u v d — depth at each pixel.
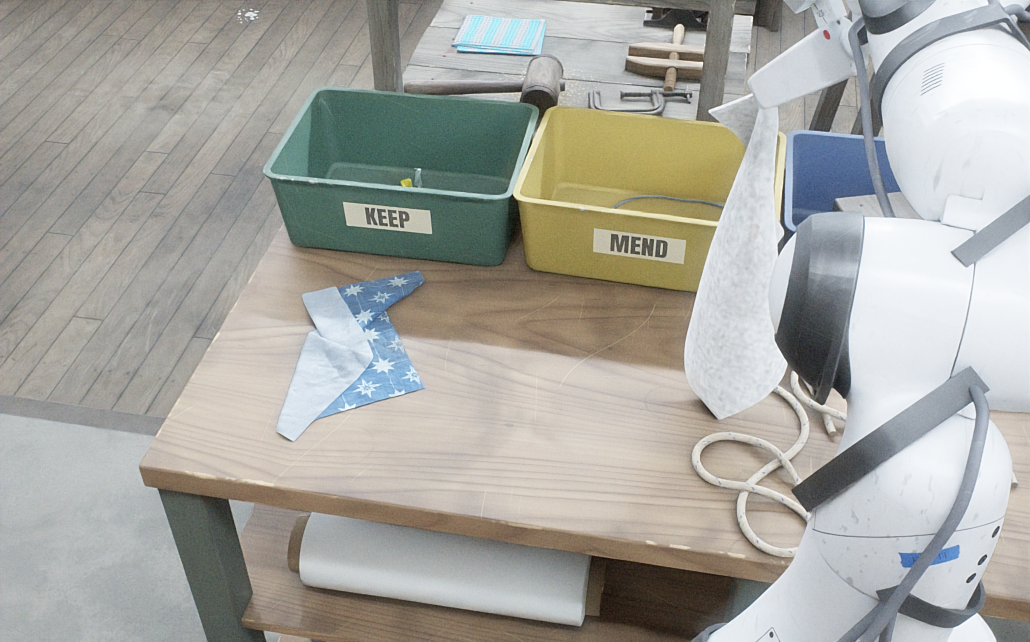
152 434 2.597
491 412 1.448
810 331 0.671
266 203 3.306
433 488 1.352
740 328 1.333
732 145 1.729
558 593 1.531
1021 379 0.650
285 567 1.678
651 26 2.453
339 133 1.854
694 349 1.418
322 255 1.704
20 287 3.014
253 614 1.616
